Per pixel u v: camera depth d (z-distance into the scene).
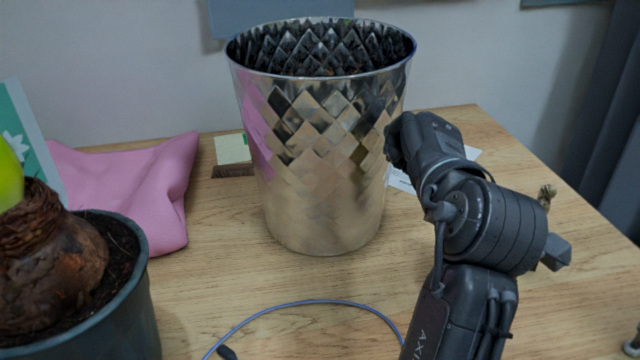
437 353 0.310
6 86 0.379
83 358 0.370
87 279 0.369
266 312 0.565
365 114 0.505
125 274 0.397
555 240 0.391
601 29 1.017
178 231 0.641
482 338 0.310
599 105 1.045
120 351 0.403
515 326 0.543
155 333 0.470
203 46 0.862
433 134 0.441
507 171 0.819
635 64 0.895
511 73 1.036
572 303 0.569
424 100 1.030
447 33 0.948
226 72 0.900
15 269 0.334
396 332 0.535
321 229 0.608
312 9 0.824
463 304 0.305
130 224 0.449
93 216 0.458
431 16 0.920
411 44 0.562
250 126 0.551
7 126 0.390
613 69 0.992
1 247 0.329
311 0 0.815
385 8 0.891
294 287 0.601
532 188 0.775
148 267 0.636
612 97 1.022
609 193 0.990
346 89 0.475
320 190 0.563
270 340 0.534
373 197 0.608
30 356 0.343
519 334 0.533
